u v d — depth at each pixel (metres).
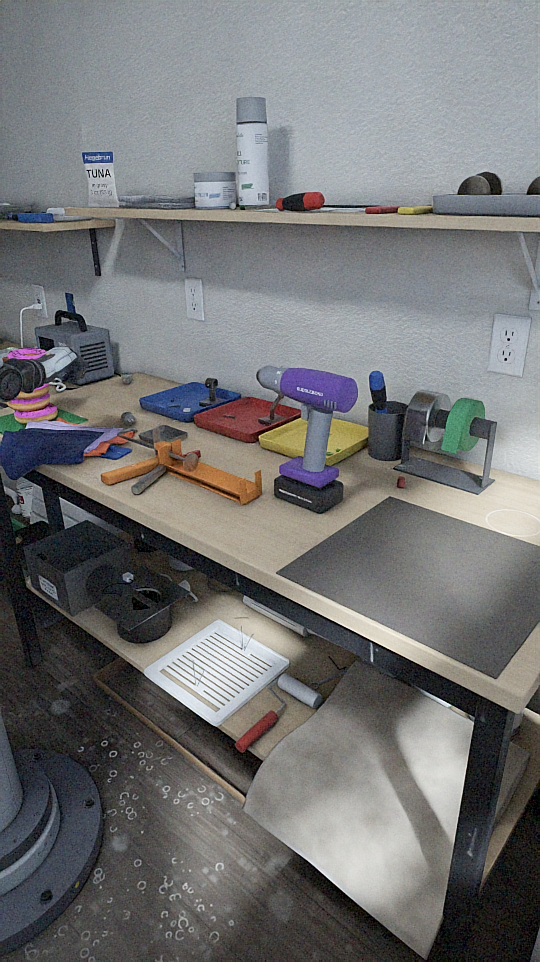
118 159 1.751
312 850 1.142
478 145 1.115
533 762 1.256
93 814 1.443
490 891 1.318
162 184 1.670
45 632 2.106
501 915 1.275
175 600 1.615
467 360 1.266
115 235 1.872
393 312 1.341
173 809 1.503
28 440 1.416
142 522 1.168
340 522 1.109
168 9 1.463
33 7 1.771
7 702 1.823
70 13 1.682
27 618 1.887
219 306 1.683
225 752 1.637
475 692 0.774
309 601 0.925
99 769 1.609
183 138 1.566
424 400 1.216
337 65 1.238
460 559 0.991
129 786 1.562
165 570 1.901
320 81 1.273
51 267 2.160
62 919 1.281
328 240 1.387
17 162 2.082
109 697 1.834
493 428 1.170
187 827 1.460
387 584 0.933
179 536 1.100
